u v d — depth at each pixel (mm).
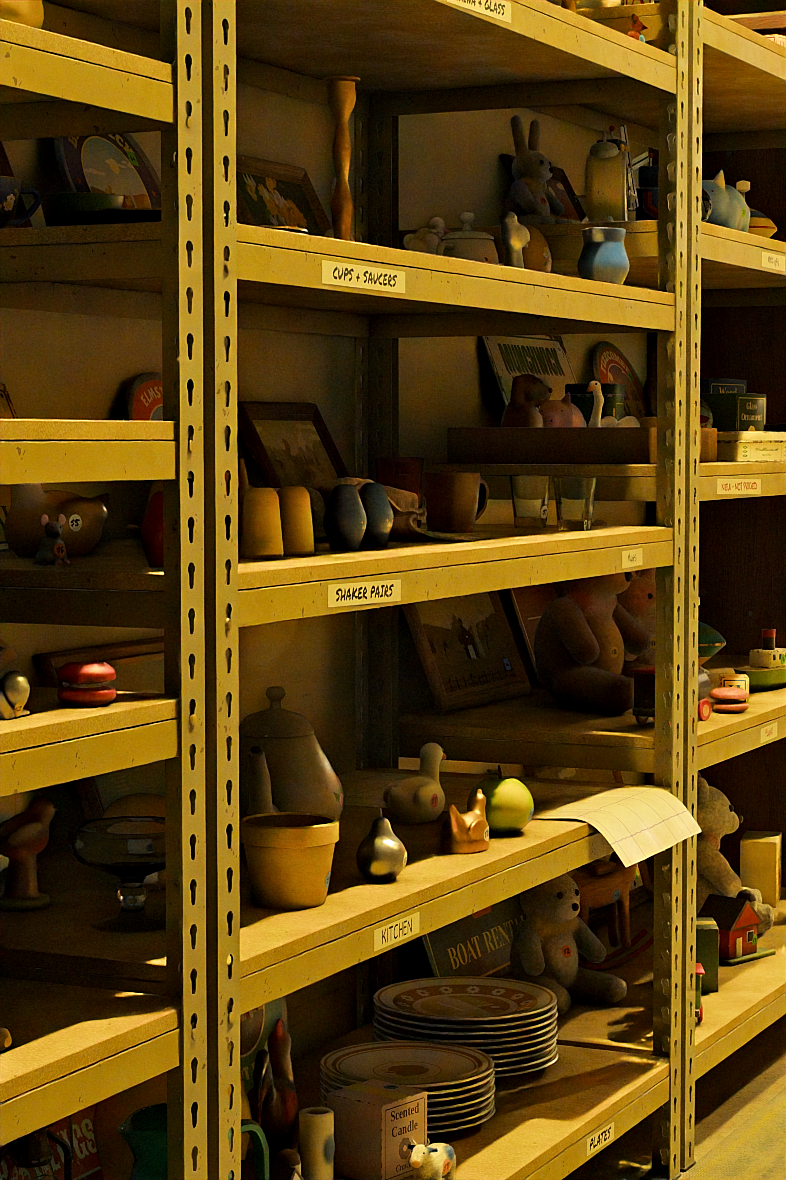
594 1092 3030
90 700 1945
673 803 3098
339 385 3353
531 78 3169
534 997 3172
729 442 3591
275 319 3086
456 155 3684
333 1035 3392
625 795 3067
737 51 3307
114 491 2839
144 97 1938
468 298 2520
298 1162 2490
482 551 2573
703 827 4002
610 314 2895
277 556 2342
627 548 2971
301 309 3149
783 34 4403
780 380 4443
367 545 2573
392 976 3399
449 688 3506
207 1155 2094
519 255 2868
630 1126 3038
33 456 1811
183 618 2010
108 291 2731
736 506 4493
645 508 4488
